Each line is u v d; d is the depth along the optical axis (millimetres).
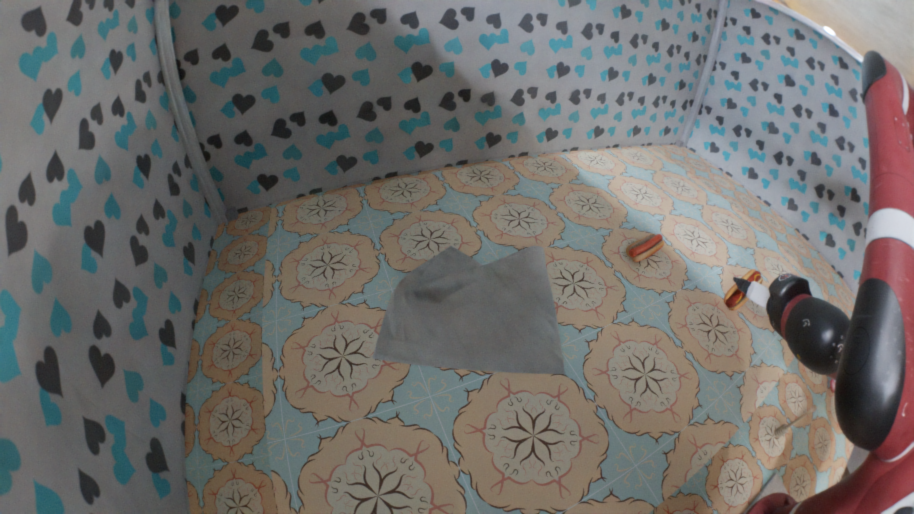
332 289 596
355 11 564
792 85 701
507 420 438
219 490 316
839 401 147
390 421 428
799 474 313
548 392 470
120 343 274
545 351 521
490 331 543
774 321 376
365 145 808
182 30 399
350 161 821
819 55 506
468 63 756
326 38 581
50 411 87
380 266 646
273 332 517
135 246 353
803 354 276
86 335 202
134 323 319
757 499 302
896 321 91
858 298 156
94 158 236
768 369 483
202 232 626
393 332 535
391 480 369
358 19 580
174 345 419
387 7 584
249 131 644
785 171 873
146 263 381
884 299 112
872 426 90
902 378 66
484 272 620
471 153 959
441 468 385
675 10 801
